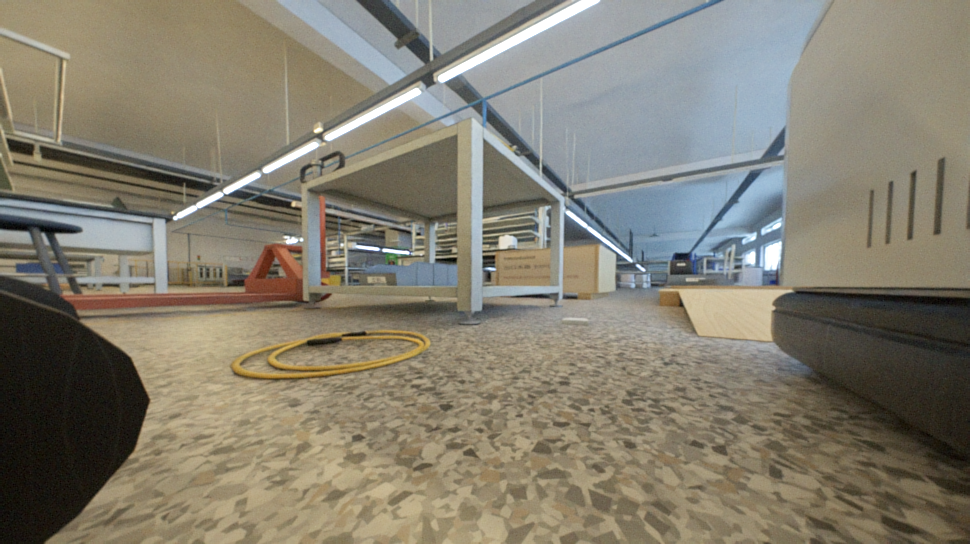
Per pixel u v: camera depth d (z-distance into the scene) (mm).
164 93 3536
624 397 208
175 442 147
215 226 9132
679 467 128
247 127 4299
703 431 160
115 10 2464
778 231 8678
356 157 5304
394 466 128
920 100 135
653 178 3813
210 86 3409
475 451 140
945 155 122
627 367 284
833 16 209
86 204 1230
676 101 3662
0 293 61
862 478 121
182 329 512
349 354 333
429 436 154
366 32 2672
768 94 3523
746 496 111
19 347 61
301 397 206
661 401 201
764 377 254
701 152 5065
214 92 3515
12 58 2993
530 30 1382
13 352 60
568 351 351
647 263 4797
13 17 2532
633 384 235
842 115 195
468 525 97
